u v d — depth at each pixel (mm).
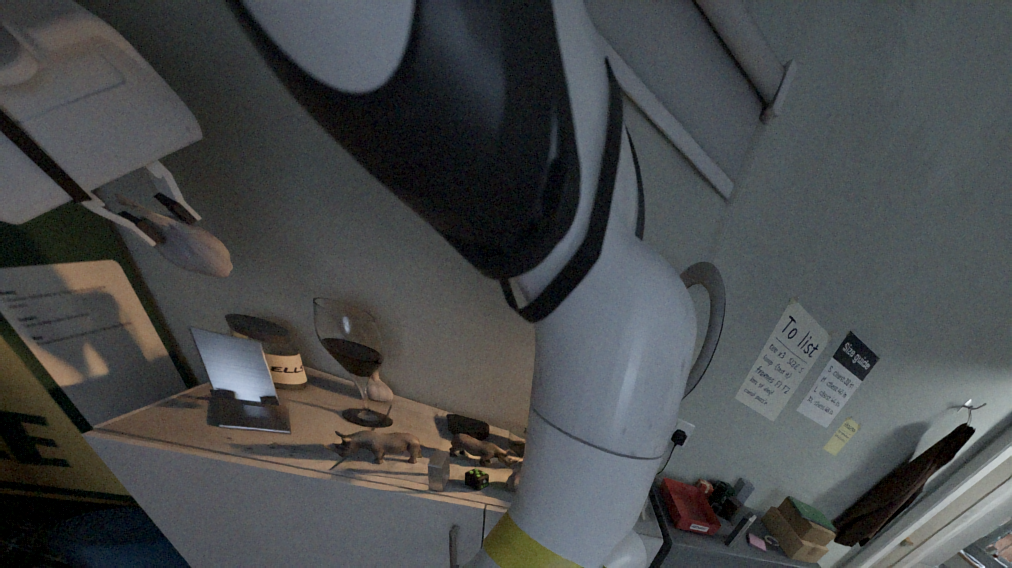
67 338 429
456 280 618
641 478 227
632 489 228
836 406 1121
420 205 115
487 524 621
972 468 1589
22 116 234
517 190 113
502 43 88
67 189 258
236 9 84
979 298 971
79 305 436
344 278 575
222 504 461
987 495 2378
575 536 233
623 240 150
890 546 1938
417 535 594
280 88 433
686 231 662
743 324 830
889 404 1188
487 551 237
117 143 268
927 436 1394
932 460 1351
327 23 81
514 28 89
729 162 594
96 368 461
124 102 263
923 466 1367
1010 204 801
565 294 146
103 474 494
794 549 1155
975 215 797
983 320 1034
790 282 788
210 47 401
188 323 561
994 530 4021
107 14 372
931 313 962
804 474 1344
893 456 1430
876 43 551
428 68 86
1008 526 3912
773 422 1094
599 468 202
